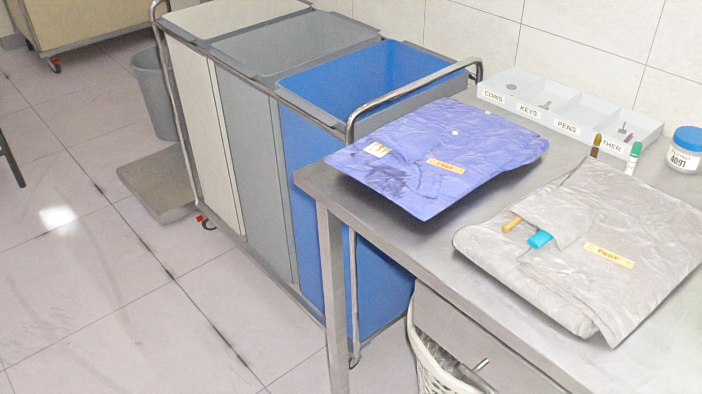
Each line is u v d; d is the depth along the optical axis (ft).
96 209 7.920
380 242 3.021
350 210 3.171
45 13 10.833
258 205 5.873
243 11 6.411
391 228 3.042
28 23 10.776
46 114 10.142
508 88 4.226
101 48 12.443
